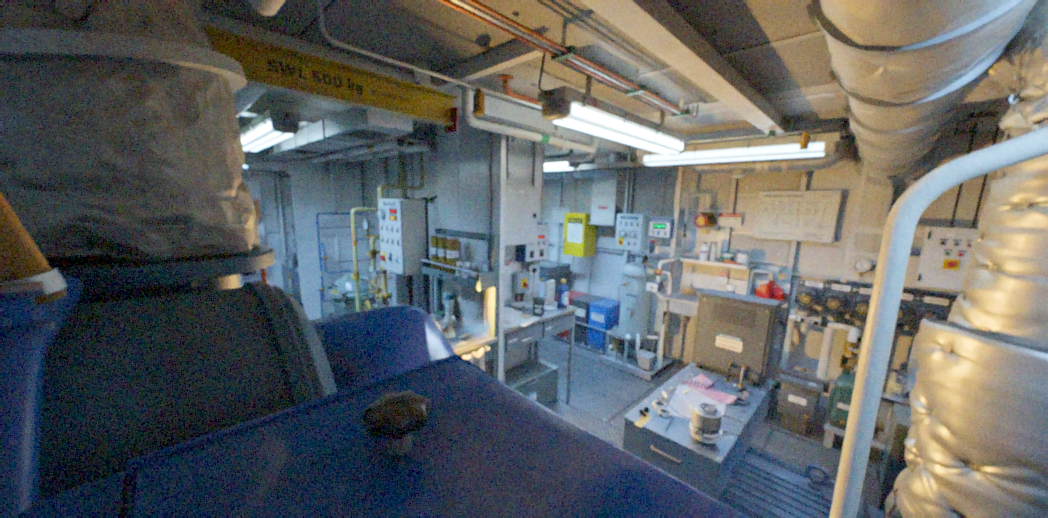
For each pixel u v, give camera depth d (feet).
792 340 10.906
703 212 11.578
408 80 5.267
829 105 6.241
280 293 1.545
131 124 1.416
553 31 3.884
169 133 1.510
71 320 1.147
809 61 4.452
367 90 4.378
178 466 0.710
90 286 1.376
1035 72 2.307
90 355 1.051
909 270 8.136
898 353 9.328
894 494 3.672
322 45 4.422
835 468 8.036
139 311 1.253
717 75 4.075
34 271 0.821
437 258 8.549
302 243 12.518
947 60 2.211
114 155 1.401
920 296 8.106
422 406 0.711
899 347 9.303
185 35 1.579
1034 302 2.243
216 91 1.712
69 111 1.317
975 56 2.302
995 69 2.799
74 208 1.382
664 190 12.565
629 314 12.897
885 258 2.356
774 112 6.609
